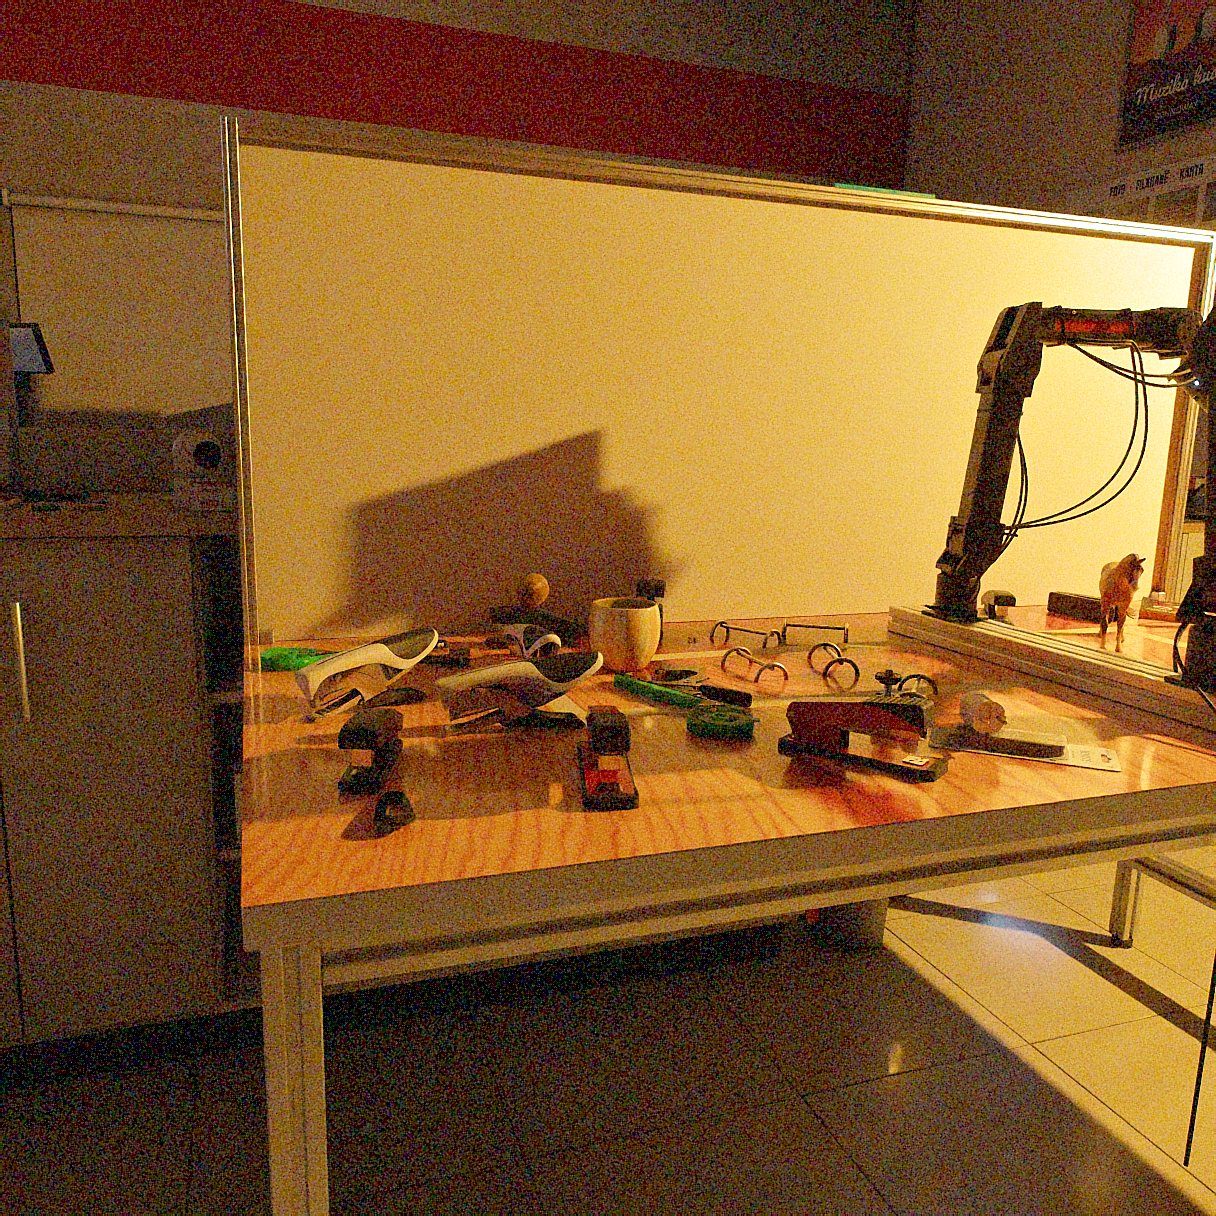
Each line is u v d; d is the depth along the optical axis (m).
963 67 4.827
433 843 0.768
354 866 0.725
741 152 4.970
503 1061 1.661
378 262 1.388
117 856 1.506
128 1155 1.431
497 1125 1.511
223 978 1.679
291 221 1.342
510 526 1.520
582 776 0.898
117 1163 1.415
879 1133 1.514
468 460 1.480
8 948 1.479
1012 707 1.187
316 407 1.396
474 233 1.423
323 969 0.699
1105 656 1.286
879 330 1.669
